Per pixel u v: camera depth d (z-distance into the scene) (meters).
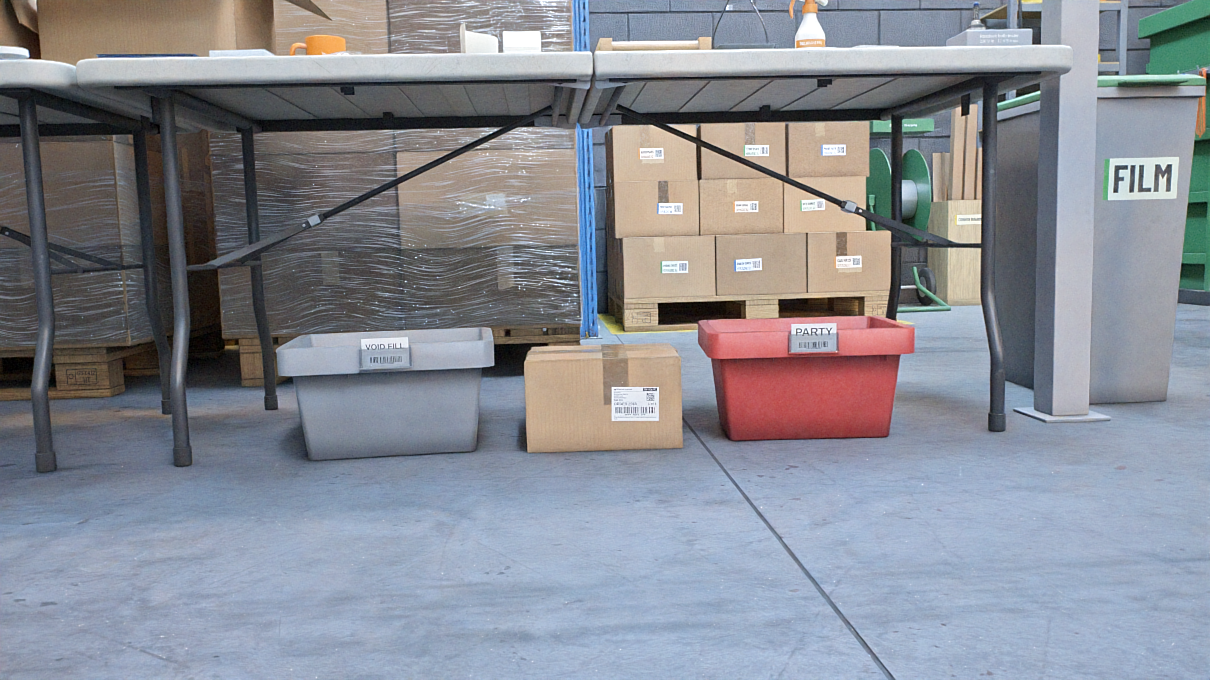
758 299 4.145
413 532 1.354
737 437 1.889
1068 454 1.708
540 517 1.410
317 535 1.352
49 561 1.270
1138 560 1.161
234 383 2.891
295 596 1.119
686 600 1.074
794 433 1.886
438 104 2.185
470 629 1.010
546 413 1.828
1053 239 1.984
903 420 2.052
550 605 1.070
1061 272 1.980
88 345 2.650
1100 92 2.058
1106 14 5.203
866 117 2.473
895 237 2.414
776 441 1.880
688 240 4.096
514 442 1.938
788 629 0.988
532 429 1.831
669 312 5.031
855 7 5.103
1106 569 1.134
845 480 1.572
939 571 1.143
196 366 3.335
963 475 1.583
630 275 4.094
